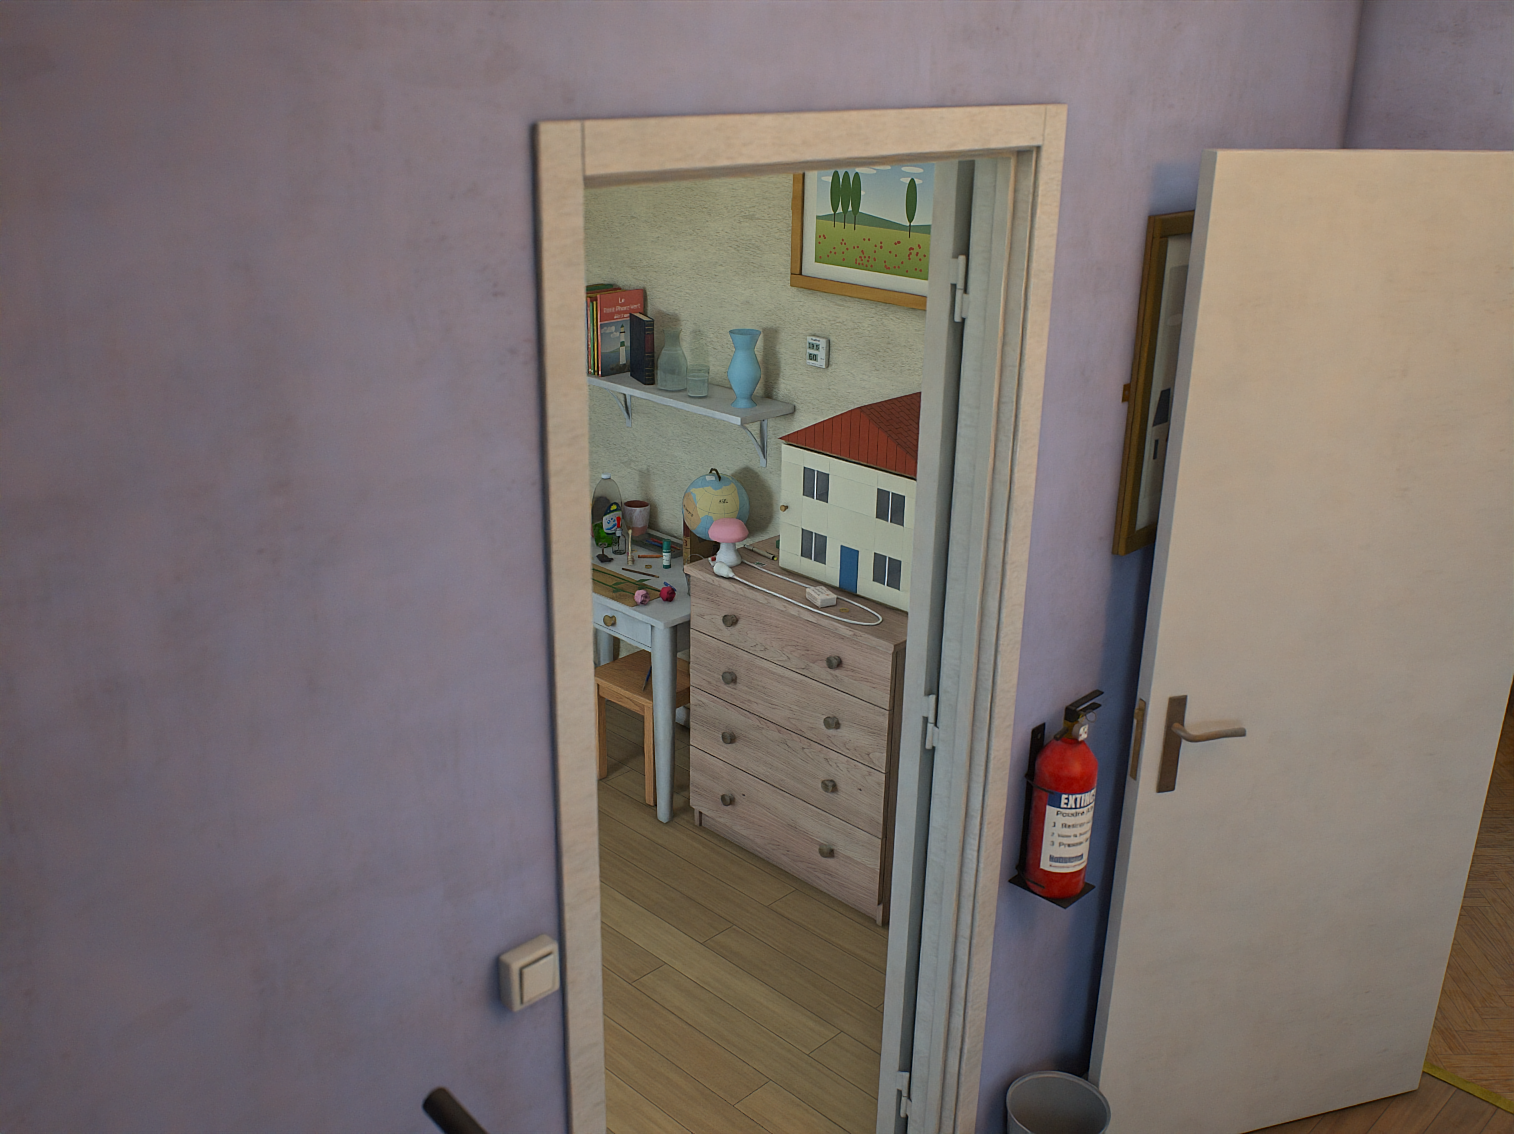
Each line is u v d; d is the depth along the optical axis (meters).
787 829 3.893
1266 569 2.531
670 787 4.196
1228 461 2.427
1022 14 1.999
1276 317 2.358
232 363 1.302
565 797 1.738
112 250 1.198
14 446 1.182
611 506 4.460
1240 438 2.418
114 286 1.207
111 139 1.174
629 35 1.525
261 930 1.484
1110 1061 2.837
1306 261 2.338
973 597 2.371
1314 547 2.547
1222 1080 2.958
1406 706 2.750
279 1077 1.549
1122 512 2.553
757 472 4.280
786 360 4.086
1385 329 2.432
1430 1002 3.078
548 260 1.513
